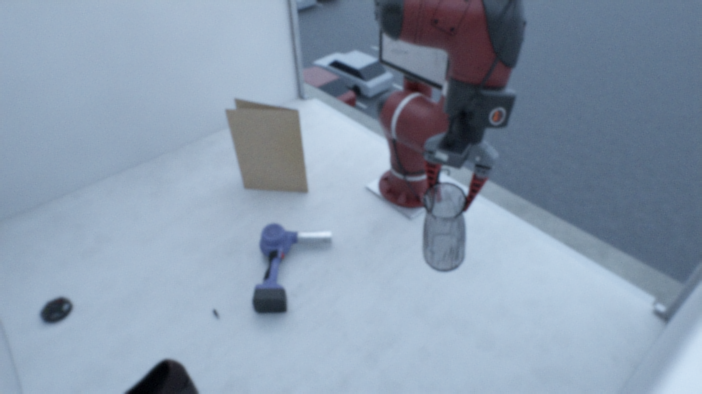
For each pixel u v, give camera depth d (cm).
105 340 107.0
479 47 58.4
